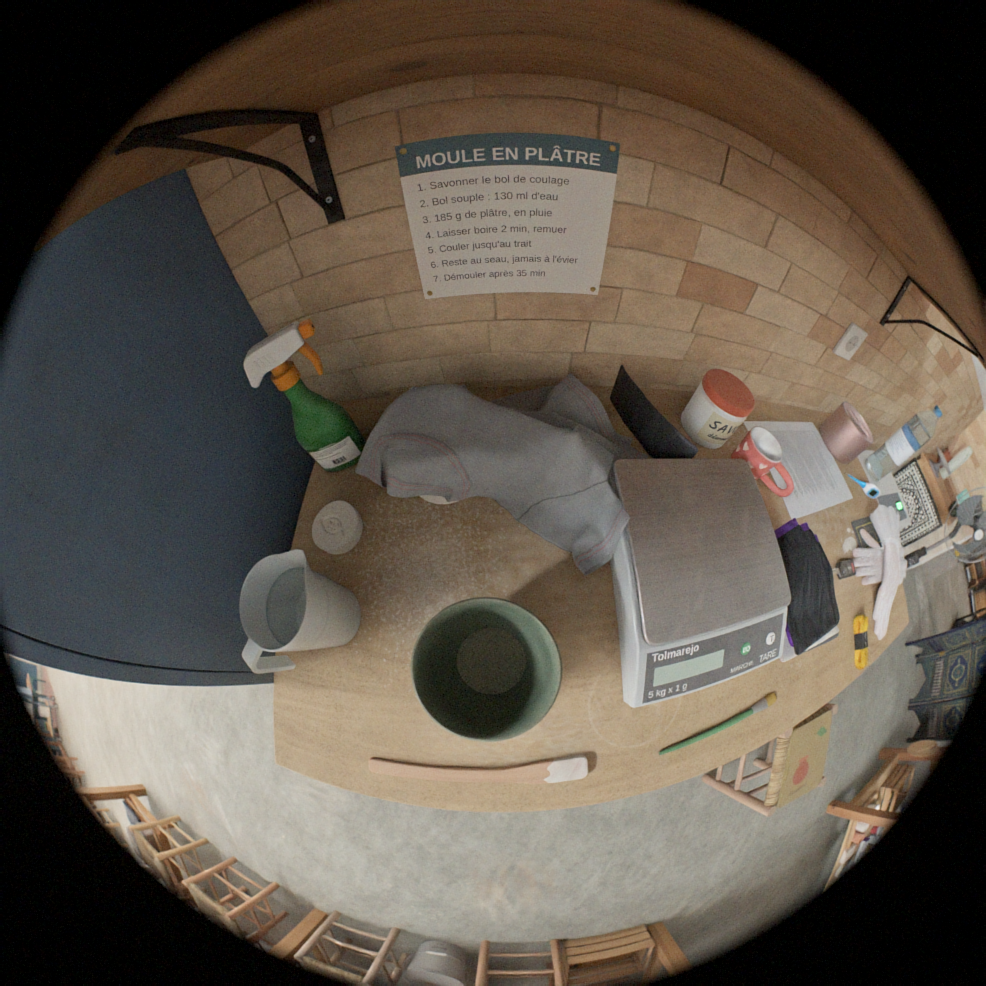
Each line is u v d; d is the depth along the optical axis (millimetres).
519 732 176
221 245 184
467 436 283
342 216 207
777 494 328
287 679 254
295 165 138
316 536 329
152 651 126
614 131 133
